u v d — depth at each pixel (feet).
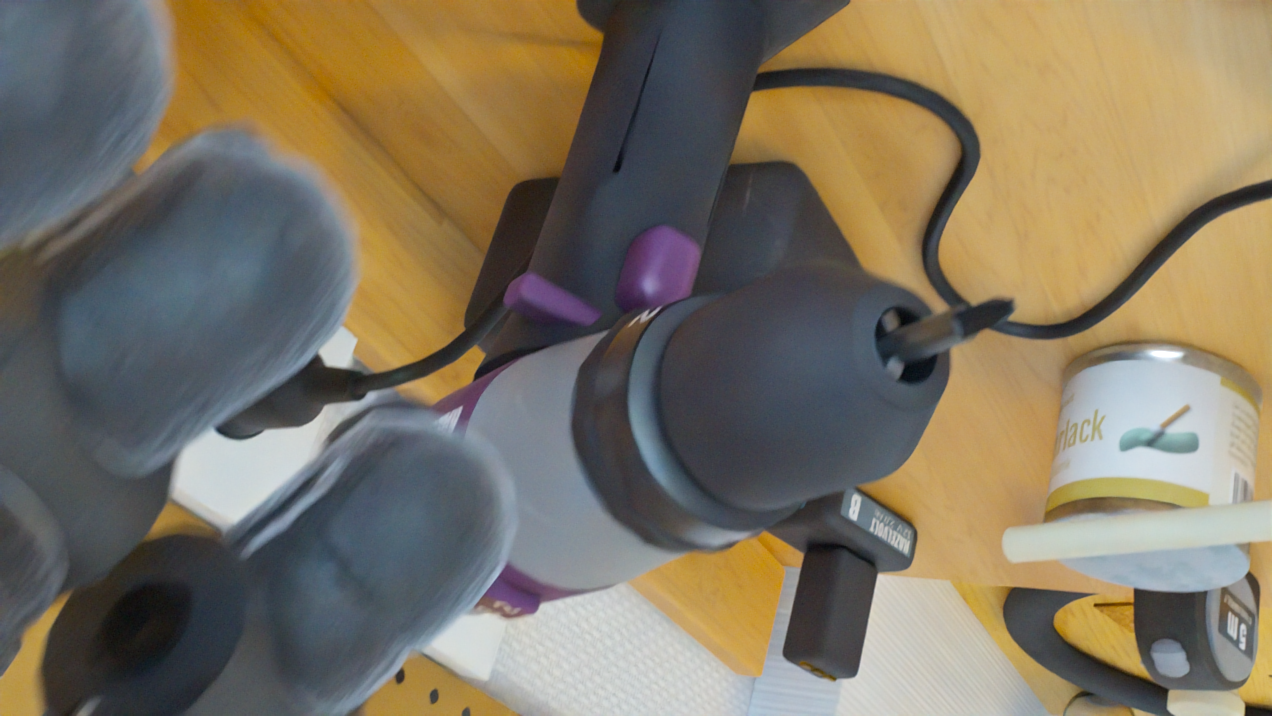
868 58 1.437
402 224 1.866
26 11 0.208
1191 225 1.508
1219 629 2.148
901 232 1.698
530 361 1.034
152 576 0.303
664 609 2.526
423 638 0.312
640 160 1.165
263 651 0.291
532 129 1.709
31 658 1.430
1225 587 2.185
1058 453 1.800
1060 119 1.443
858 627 2.388
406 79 1.685
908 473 2.309
